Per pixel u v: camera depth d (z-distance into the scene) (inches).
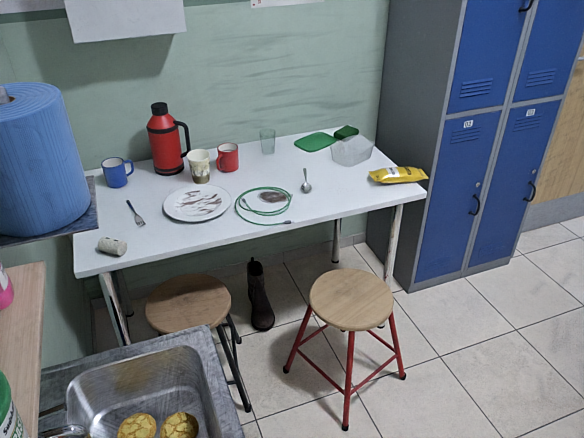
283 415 71.94
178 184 70.55
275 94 79.53
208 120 77.80
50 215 36.53
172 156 71.04
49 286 57.78
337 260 99.87
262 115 80.74
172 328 62.90
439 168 76.91
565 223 110.99
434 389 75.35
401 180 69.35
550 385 75.68
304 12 73.86
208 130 78.74
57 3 61.74
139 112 73.12
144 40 67.88
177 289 68.86
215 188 68.24
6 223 35.96
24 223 35.99
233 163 72.47
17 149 32.96
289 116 82.66
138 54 68.60
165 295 67.89
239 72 75.33
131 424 39.40
